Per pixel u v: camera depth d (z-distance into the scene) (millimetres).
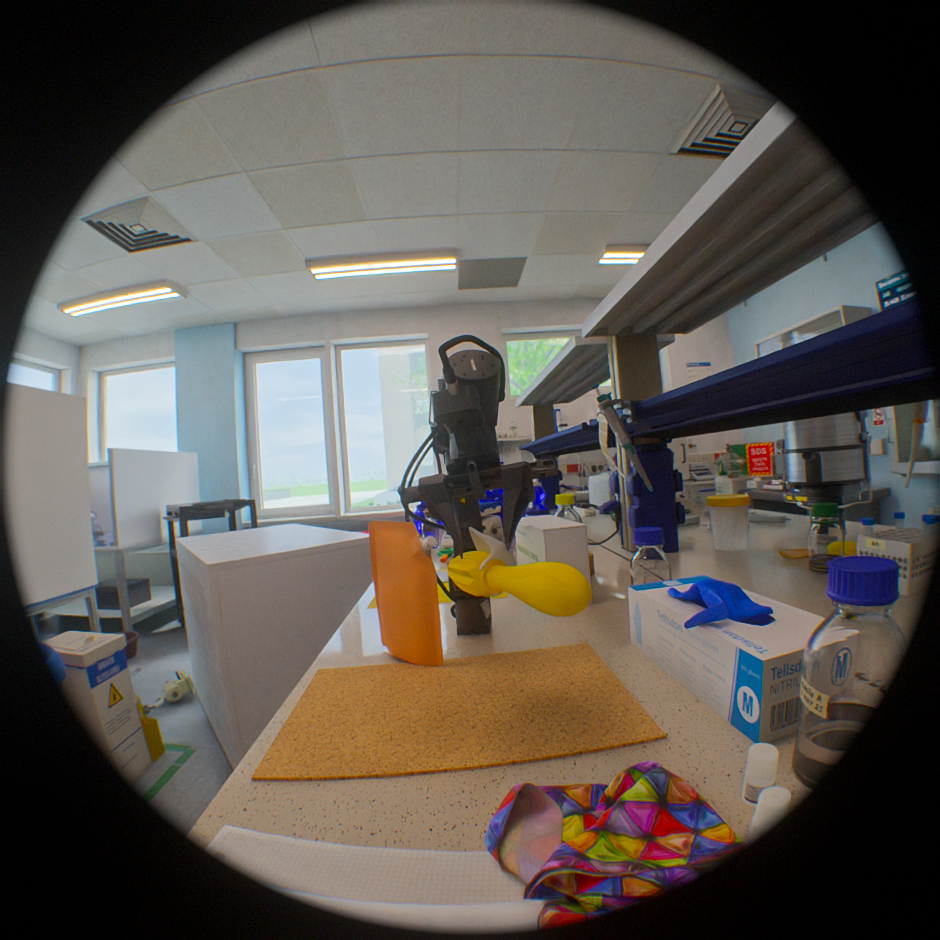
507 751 364
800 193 516
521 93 1715
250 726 1275
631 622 575
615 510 1226
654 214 2766
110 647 1378
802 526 1241
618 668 511
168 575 3930
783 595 682
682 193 2517
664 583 575
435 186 2373
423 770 344
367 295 3843
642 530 710
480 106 1784
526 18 1301
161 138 1632
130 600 3015
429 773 344
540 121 1898
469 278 3667
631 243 3186
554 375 1746
